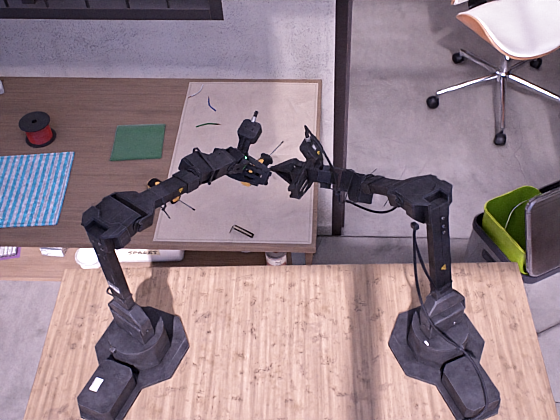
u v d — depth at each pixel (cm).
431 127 333.6
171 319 167.8
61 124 216.4
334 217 283.6
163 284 175.8
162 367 159.5
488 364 158.3
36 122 207.4
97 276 178.1
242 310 169.9
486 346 161.3
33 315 271.5
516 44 303.4
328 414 151.7
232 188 196.2
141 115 218.0
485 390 147.1
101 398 150.2
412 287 172.6
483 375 150.7
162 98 223.0
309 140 162.8
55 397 156.7
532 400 152.4
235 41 221.1
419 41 378.5
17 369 256.4
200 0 216.0
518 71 358.7
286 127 212.0
